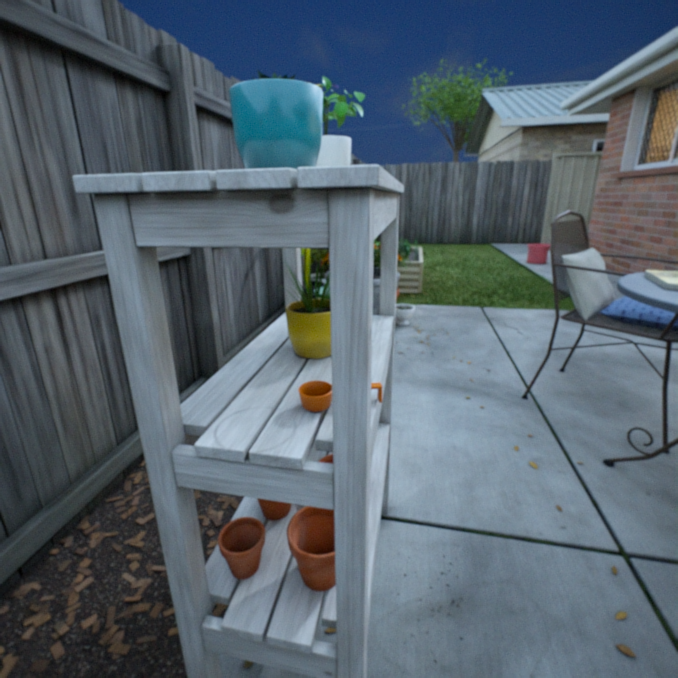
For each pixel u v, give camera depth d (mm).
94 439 1251
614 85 4648
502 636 863
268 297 2710
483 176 7527
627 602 930
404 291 3980
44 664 830
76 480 1189
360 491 454
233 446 483
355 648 538
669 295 975
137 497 1294
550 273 4797
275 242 388
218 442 492
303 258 2852
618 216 4781
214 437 502
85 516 1215
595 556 1049
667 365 1427
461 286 4240
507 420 1688
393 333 1016
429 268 5370
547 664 810
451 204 7815
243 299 2308
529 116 8157
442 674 797
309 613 600
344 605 517
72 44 1060
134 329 453
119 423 1360
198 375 1849
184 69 1469
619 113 4877
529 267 5215
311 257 3009
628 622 886
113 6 1242
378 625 890
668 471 1363
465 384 2017
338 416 430
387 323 942
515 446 1508
